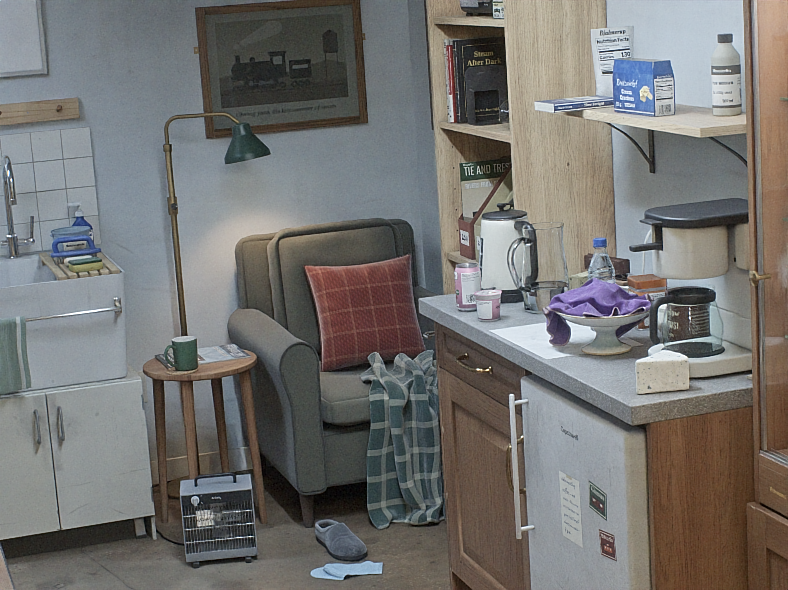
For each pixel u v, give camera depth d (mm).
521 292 4281
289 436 5344
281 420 5420
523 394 3809
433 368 5414
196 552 5201
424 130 6012
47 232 5725
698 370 3407
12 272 5595
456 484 4427
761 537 3256
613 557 3443
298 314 5761
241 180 5923
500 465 4095
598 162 4563
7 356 5093
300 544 5279
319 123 5961
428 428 5359
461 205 5101
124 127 5758
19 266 5600
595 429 3452
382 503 5421
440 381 4442
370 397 5346
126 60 5722
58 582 5076
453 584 4560
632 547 3369
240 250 5844
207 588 4952
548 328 3743
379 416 5353
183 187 5860
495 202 4912
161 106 5788
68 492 5272
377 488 5397
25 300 5149
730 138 3959
